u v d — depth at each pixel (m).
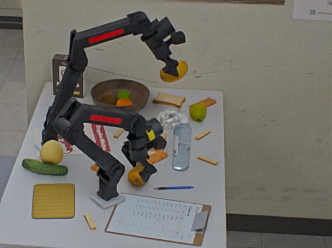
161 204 2.776
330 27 3.324
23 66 5.354
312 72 3.431
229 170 3.706
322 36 3.347
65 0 3.369
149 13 3.366
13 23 5.851
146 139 2.733
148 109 3.356
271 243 3.789
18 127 4.673
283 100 3.508
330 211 3.770
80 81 3.389
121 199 2.773
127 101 3.299
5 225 2.665
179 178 2.923
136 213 2.729
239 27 3.361
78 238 2.614
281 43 3.379
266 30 3.357
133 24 2.858
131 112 2.695
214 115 3.322
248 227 3.850
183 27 3.383
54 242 2.594
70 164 2.990
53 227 2.662
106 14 3.385
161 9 3.352
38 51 3.495
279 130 3.582
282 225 3.828
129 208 2.753
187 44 3.419
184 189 2.863
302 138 3.592
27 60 3.521
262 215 3.812
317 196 3.735
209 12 3.340
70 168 2.967
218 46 3.411
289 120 3.554
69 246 2.578
